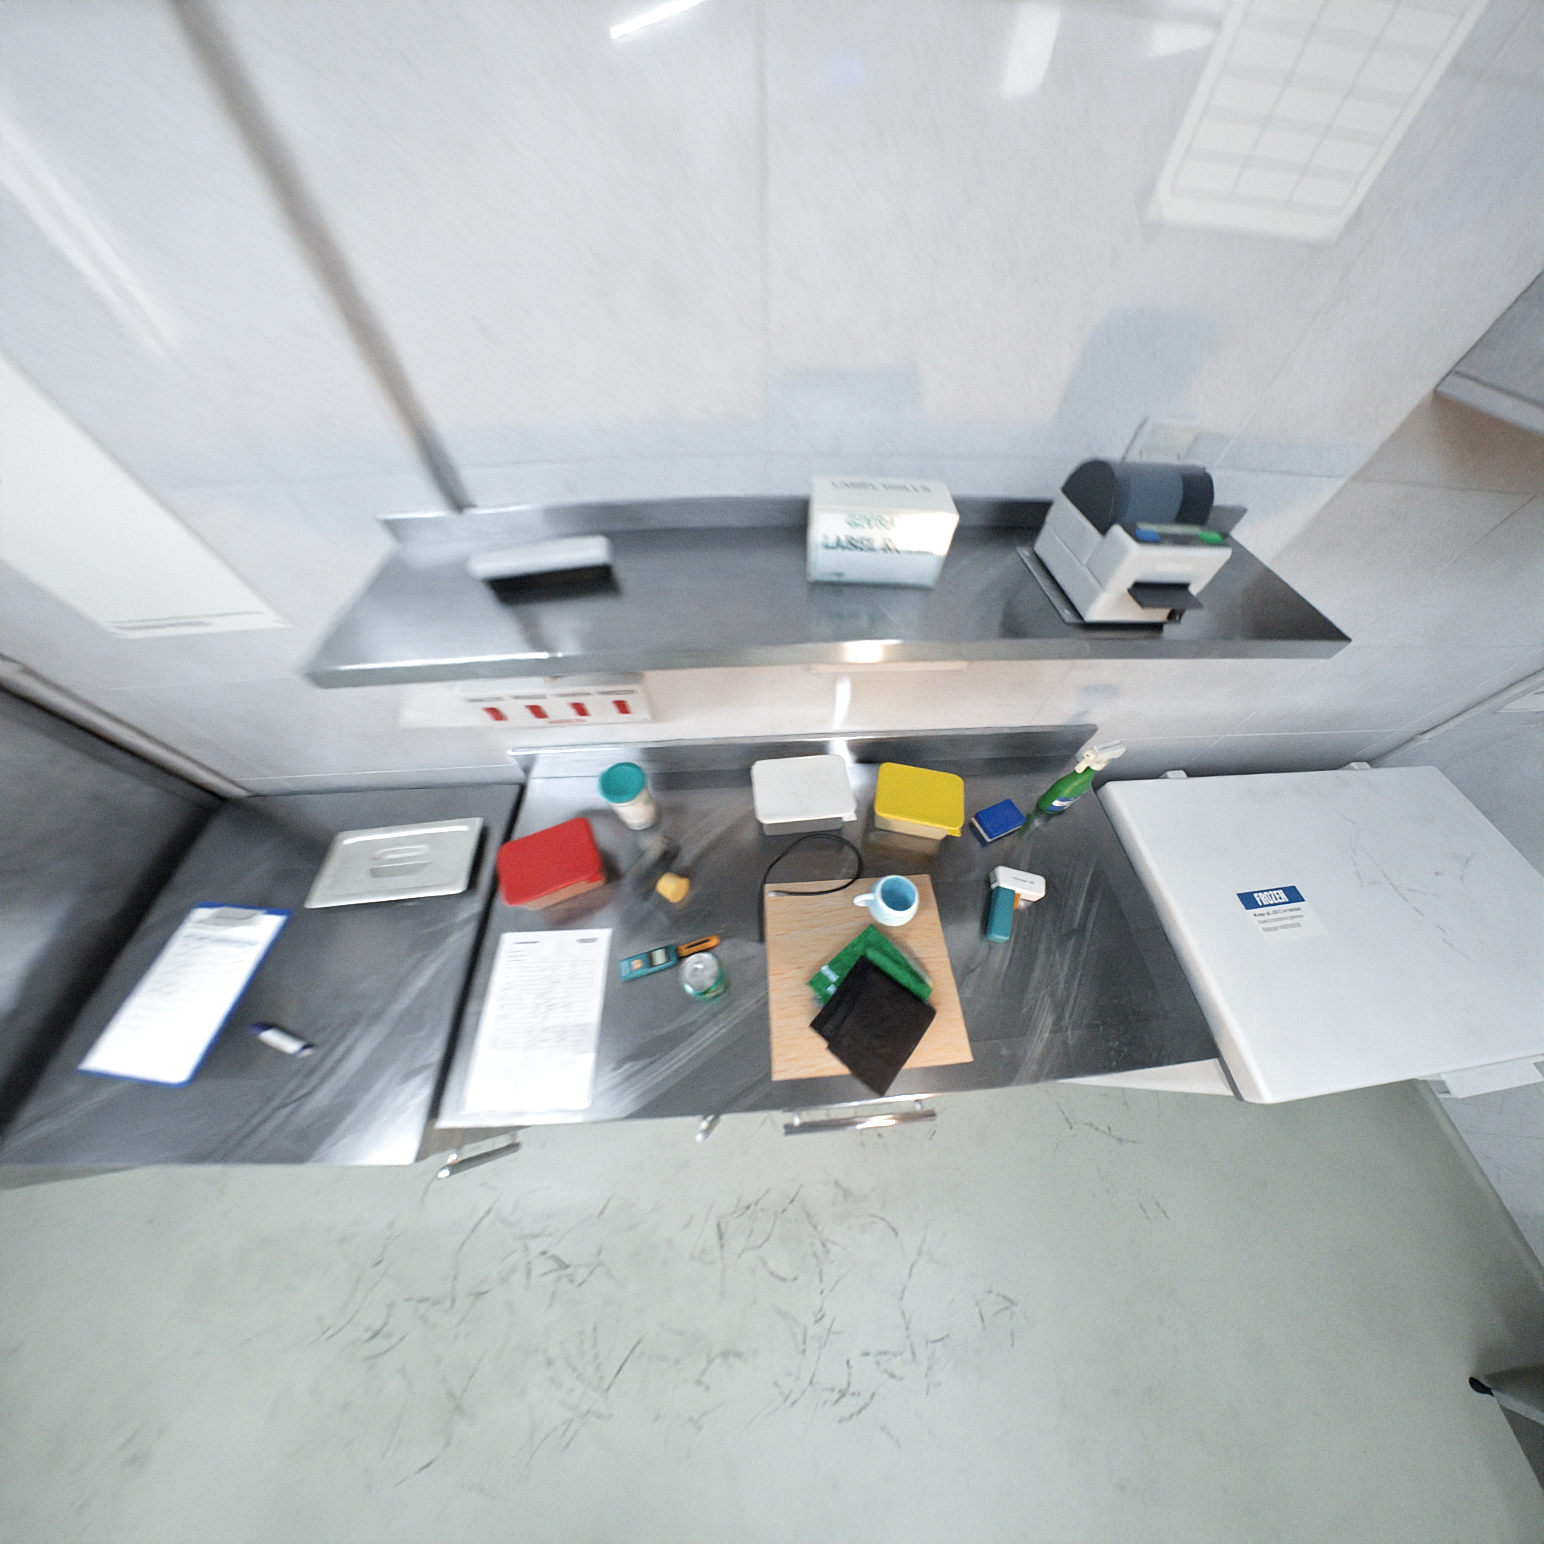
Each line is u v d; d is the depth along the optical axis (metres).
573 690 0.764
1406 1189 1.231
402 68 0.268
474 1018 0.739
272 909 0.828
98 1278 1.080
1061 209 0.346
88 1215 1.151
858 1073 0.687
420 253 0.345
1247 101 0.294
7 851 0.664
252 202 0.309
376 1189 1.227
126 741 0.822
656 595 0.479
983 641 0.447
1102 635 0.456
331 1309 1.080
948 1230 1.209
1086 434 0.499
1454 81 0.282
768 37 0.271
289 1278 1.108
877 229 0.355
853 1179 1.275
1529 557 0.655
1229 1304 1.106
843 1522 0.908
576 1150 1.301
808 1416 1.005
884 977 0.732
